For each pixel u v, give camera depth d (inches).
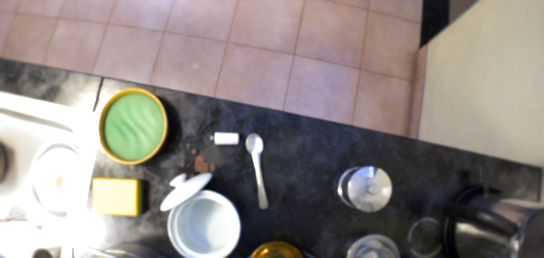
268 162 23.82
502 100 31.88
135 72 58.63
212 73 58.64
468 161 23.90
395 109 58.05
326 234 23.20
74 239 22.91
